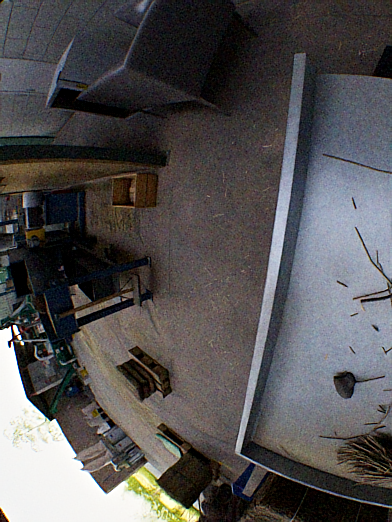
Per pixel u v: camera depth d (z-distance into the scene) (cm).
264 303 23.7
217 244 130.8
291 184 19.0
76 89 72.8
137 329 217.8
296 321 27.3
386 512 30.0
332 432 28.7
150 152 143.1
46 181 141.3
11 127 173.6
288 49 73.9
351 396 23.5
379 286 21.0
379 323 21.8
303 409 30.4
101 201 200.4
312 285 25.1
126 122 152.5
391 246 19.4
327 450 30.2
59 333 104.1
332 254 23.0
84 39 51.5
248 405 29.9
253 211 113.4
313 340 26.7
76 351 571.8
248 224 116.9
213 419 192.2
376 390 23.5
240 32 80.1
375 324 22.1
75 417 675.8
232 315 139.0
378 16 41.1
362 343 23.4
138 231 171.4
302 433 32.0
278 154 98.0
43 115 190.8
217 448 214.5
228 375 157.7
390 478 18.8
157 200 149.8
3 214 689.0
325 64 69.4
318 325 25.9
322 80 17.3
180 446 248.3
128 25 75.6
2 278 716.3
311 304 25.7
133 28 81.5
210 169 119.9
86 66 66.8
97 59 69.5
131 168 127.2
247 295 129.0
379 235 19.8
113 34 81.1
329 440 29.4
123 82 55.3
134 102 83.7
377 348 22.5
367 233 20.5
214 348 156.8
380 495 23.7
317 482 29.7
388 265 20.0
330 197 21.5
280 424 34.0
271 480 49.0
